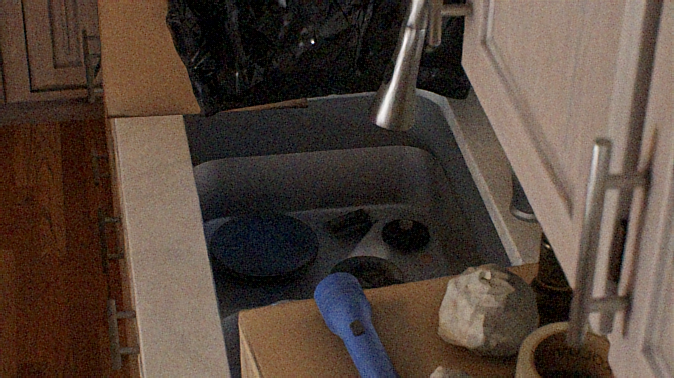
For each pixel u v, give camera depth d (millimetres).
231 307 2272
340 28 2131
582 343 1015
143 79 2222
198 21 2083
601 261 1071
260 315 1447
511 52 1234
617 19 984
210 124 2358
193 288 1924
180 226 2033
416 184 2472
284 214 2468
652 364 984
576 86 1090
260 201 2451
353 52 2144
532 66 1180
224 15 2070
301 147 2414
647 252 966
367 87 2252
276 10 2118
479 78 1337
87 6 3723
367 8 2083
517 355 1406
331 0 2118
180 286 1927
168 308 1890
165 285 1928
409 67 1856
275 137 2395
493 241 2122
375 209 2490
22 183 3732
